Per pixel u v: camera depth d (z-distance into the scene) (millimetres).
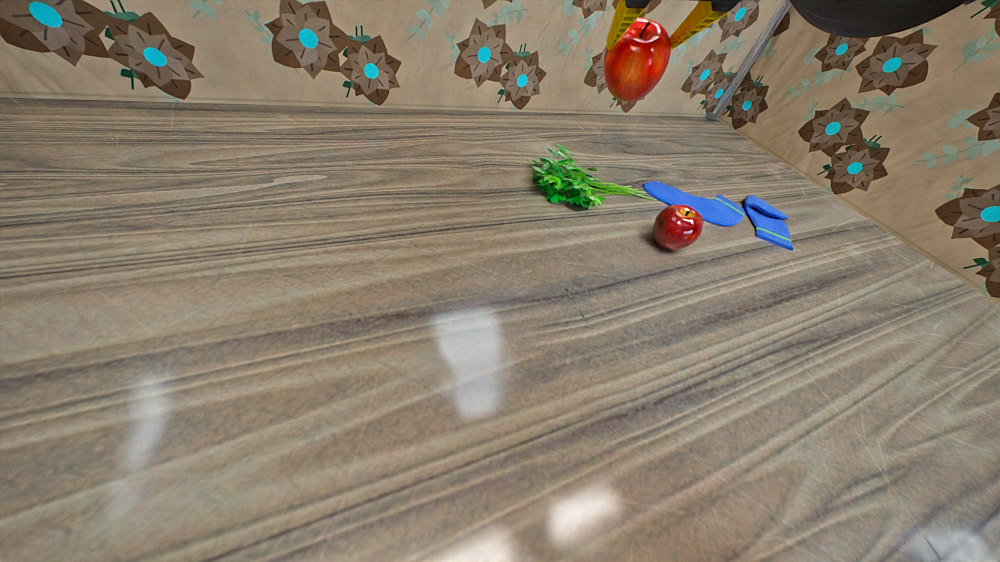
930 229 753
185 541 255
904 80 755
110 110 581
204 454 292
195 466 286
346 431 324
